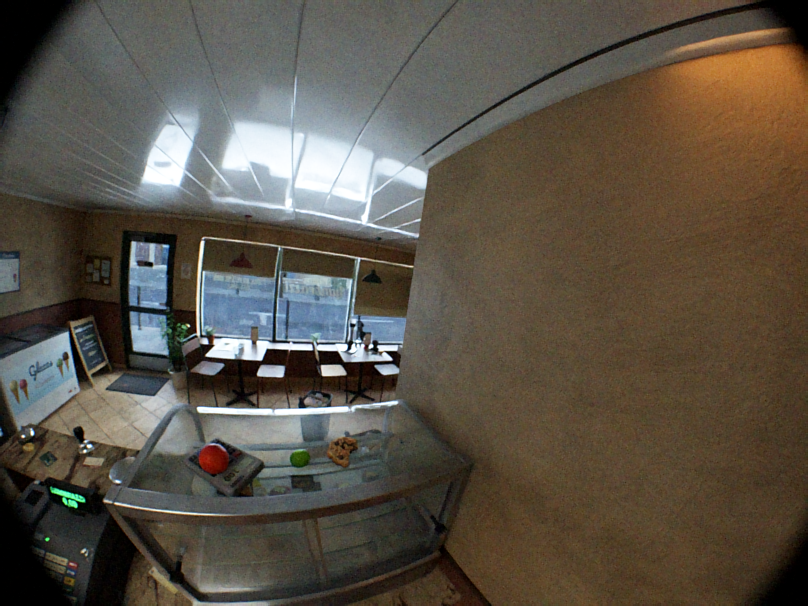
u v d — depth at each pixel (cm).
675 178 18.5
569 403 32.1
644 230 23.6
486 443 46.4
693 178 16.1
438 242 72.0
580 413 30.0
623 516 18.3
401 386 85.6
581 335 32.2
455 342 60.7
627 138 23.8
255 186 123.5
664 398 19.2
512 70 33.2
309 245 312.7
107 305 156.4
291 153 82.4
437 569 48.5
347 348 315.4
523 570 27.9
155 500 13.8
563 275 36.0
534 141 40.9
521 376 41.6
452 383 59.9
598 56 21.7
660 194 20.9
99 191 80.4
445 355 63.9
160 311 210.4
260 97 44.4
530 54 27.7
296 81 40.5
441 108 51.3
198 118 46.3
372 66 37.4
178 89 30.4
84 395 92.8
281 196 146.3
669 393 18.8
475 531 42.5
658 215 21.5
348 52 32.8
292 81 40.4
